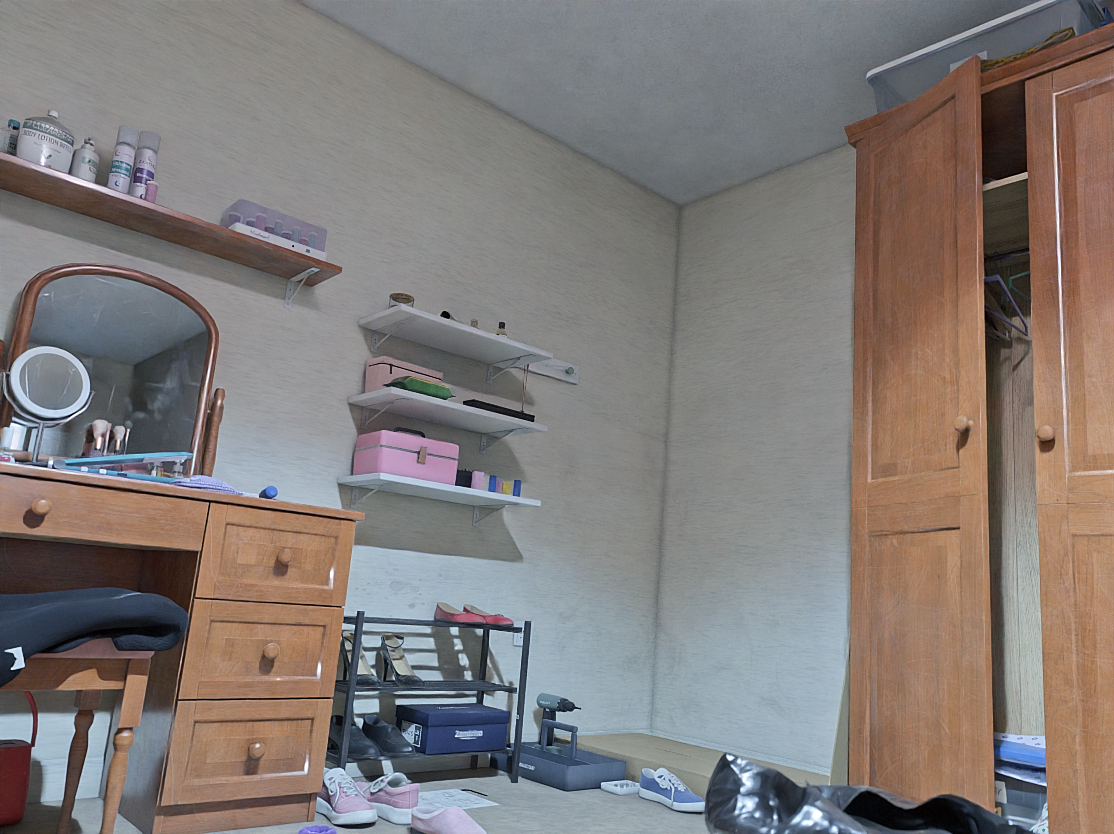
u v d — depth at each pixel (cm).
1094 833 185.6
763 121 328.9
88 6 240.0
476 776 282.3
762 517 335.7
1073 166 215.0
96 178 236.9
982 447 199.1
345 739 240.2
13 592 211.4
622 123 337.9
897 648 216.4
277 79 275.1
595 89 317.1
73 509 184.3
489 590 309.8
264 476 259.5
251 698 206.8
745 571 336.8
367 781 262.5
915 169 235.3
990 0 257.4
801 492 324.9
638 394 371.6
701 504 359.4
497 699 307.4
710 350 372.0
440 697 292.1
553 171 351.3
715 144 347.6
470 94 326.6
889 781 212.8
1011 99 236.8
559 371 340.2
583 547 341.8
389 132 301.0
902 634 215.3
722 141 345.0
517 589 318.1
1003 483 268.7
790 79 302.1
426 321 274.5
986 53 243.2
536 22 283.1
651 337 380.8
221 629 202.5
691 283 388.0
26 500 178.8
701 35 282.9
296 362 269.8
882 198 247.6
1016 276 232.7
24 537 200.7
